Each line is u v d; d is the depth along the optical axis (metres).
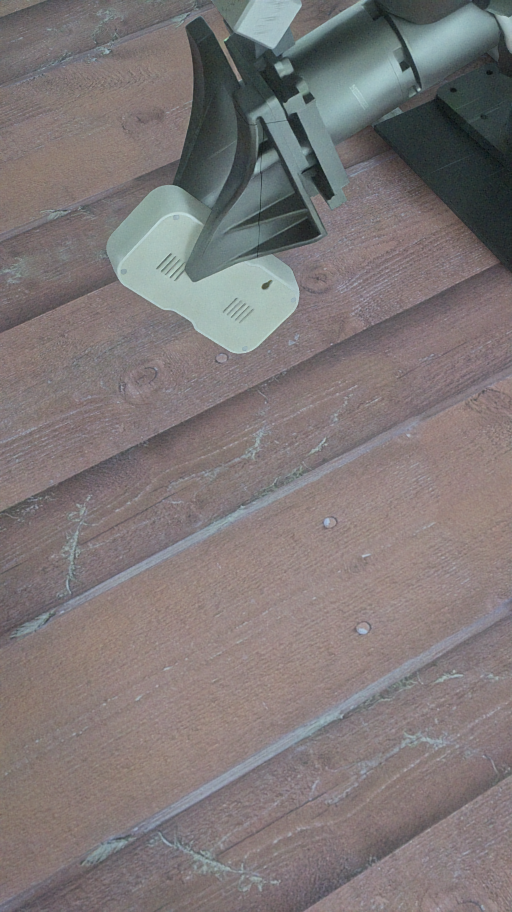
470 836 0.671
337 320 0.879
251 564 0.767
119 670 0.726
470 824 0.675
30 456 0.813
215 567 0.766
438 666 0.728
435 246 0.920
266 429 0.825
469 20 0.577
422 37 0.577
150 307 0.886
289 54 0.587
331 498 0.794
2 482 0.801
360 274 0.904
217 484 0.800
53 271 0.906
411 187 0.956
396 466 0.808
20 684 0.721
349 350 0.864
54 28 1.067
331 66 0.578
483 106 0.956
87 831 0.673
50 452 0.815
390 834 0.672
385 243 0.922
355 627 0.742
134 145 0.983
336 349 0.864
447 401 0.838
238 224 0.618
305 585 0.758
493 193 0.916
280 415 0.832
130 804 0.681
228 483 0.801
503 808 0.680
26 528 0.781
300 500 0.793
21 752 0.698
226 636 0.739
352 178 0.961
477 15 0.577
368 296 0.892
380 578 0.761
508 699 0.716
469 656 0.731
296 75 0.568
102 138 0.987
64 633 0.740
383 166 0.969
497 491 0.797
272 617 0.746
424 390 0.844
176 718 0.709
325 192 0.621
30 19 1.074
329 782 0.688
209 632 0.740
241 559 0.769
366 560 0.768
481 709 0.713
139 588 0.757
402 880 0.658
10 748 0.699
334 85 0.580
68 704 0.714
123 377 0.850
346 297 0.892
